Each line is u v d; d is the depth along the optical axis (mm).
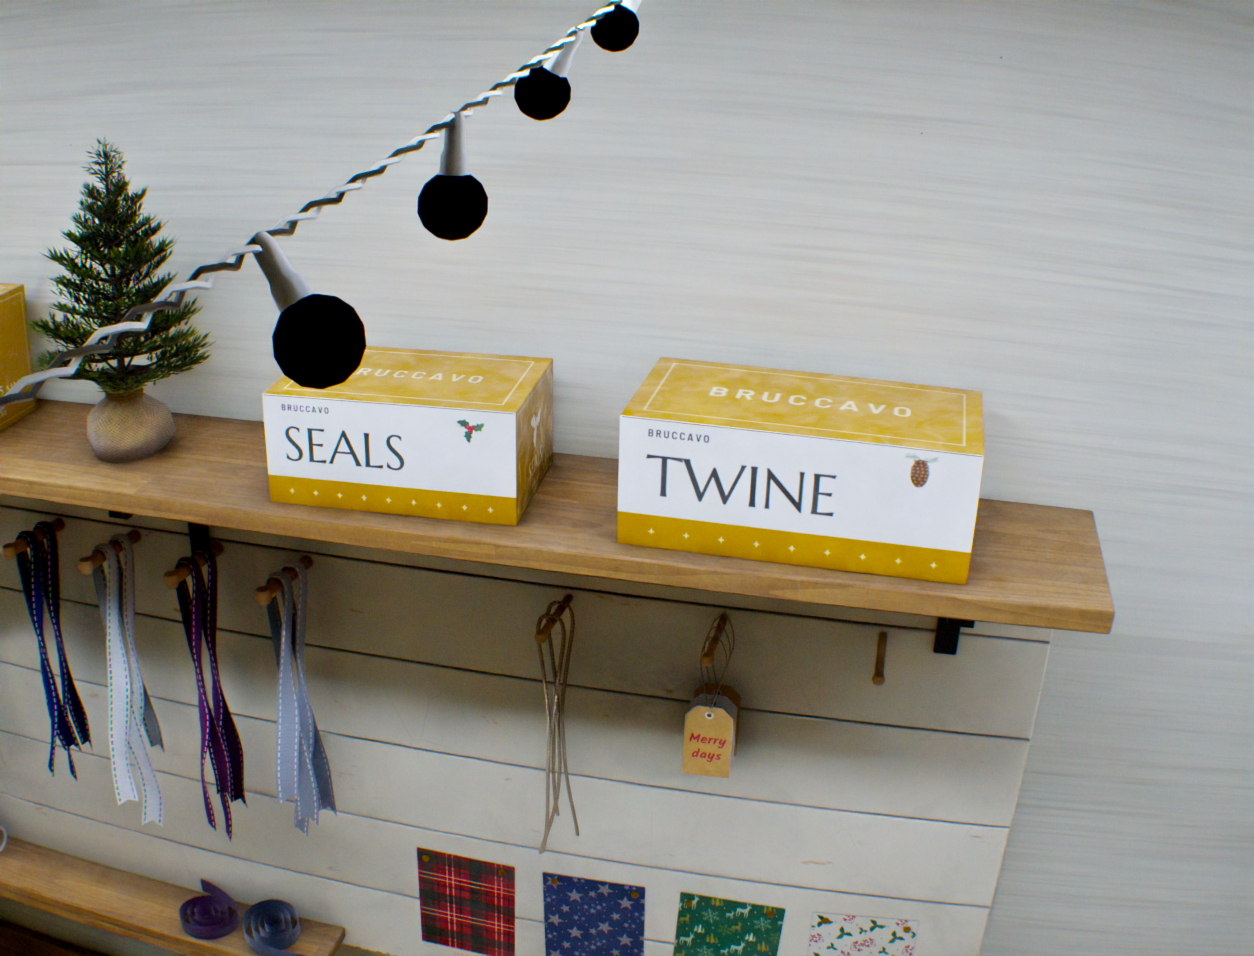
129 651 1409
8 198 1302
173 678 1465
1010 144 1068
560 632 1320
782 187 1128
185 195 1255
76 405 1362
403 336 1260
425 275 1232
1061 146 1057
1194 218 1051
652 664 1311
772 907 1396
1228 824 1261
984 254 1109
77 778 1574
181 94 1215
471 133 1170
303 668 1361
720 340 1193
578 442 1262
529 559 1089
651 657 1308
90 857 1630
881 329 1156
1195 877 1294
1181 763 1247
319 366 310
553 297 1212
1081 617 1000
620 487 1071
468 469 1103
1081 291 1100
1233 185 1031
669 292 1186
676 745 1342
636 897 1429
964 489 1002
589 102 1136
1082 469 1160
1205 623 1186
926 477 1006
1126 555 1180
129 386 1169
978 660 1231
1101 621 997
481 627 1339
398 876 1501
